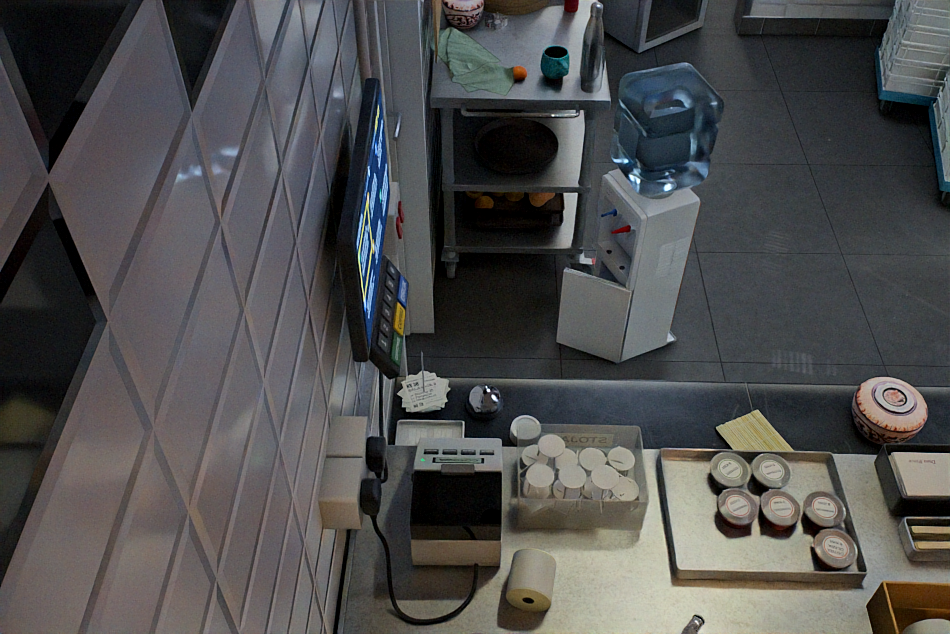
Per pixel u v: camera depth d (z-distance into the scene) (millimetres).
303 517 1077
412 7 2488
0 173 399
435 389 2050
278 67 915
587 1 3414
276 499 935
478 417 2016
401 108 2718
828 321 3518
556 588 1348
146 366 572
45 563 445
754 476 1464
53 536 453
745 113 4471
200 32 670
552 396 2072
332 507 1177
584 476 1378
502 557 1381
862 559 1364
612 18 4867
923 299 3608
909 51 4163
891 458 1475
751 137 4336
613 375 3313
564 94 2992
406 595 1337
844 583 1363
